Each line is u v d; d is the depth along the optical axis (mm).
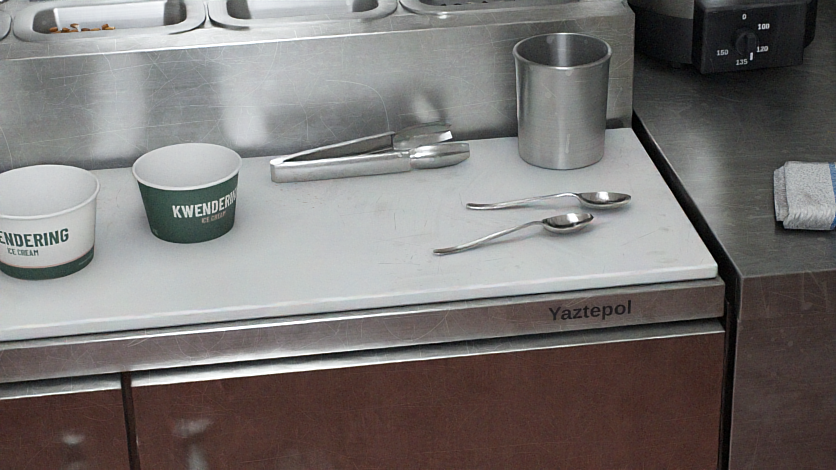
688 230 1512
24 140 1645
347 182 1613
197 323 1416
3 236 1443
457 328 1440
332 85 1663
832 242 1484
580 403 1470
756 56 1774
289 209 1567
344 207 1568
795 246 1480
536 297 1443
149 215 1518
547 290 1446
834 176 1543
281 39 1637
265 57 1642
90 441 1422
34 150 1650
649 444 1497
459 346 1447
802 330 1480
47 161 1657
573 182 1602
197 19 1681
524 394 1459
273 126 1672
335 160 1613
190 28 1663
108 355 1407
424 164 1628
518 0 1777
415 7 1693
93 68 1624
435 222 1538
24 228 1432
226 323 1417
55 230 1439
